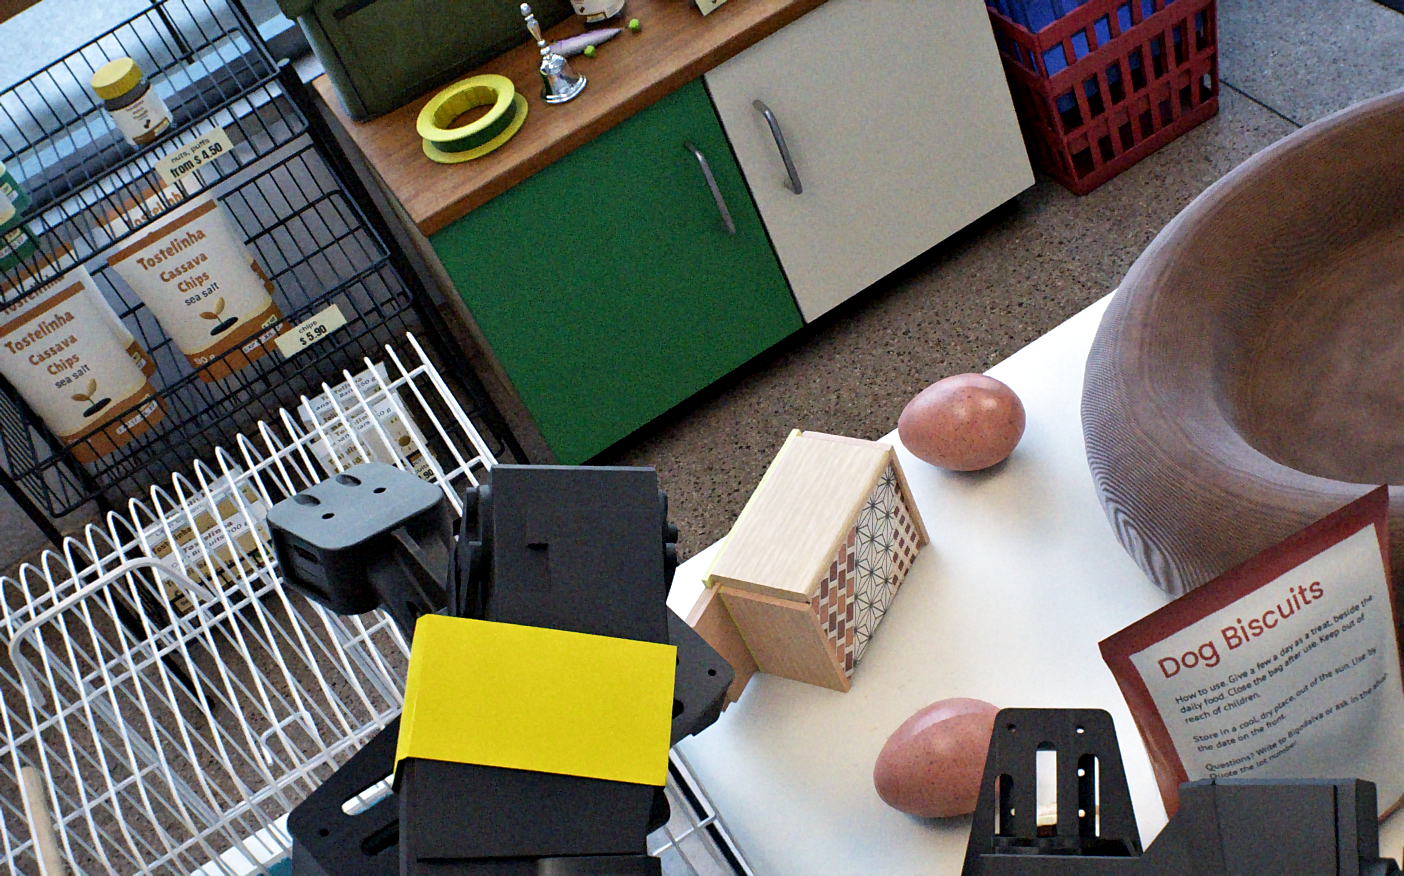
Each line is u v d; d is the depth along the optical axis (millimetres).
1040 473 1100
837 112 2157
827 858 961
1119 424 966
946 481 1121
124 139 2086
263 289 2113
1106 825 652
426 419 2555
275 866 1002
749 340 2282
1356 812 499
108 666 888
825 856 962
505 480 481
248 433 2521
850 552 1018
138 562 724
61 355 2022
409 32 2096
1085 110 2331
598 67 2073
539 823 443
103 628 2471
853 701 1027
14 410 2232
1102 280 2301
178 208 2119
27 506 2027
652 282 2169
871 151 2210
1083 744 660
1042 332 2271
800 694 1043
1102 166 2408
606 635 466
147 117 2006
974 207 2331
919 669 1028
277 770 2180
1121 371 987
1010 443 1087
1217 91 2430
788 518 1021
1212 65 2407
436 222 1982
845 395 2309
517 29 2152
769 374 2384
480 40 2139
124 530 2485
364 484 597
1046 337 1179
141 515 2514
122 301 2346
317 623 2337
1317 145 1063
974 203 2328
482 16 2119
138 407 2031
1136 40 2300
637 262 2144
